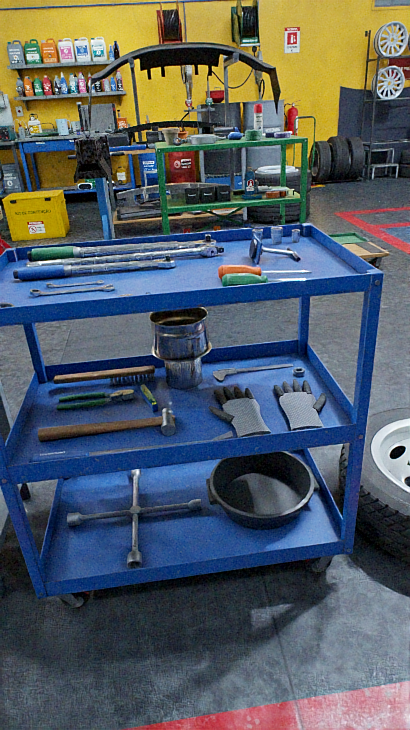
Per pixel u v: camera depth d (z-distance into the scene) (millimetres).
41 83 6650
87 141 3041
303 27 6822
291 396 1251
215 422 1200
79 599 1278
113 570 1264
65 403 1317
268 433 1131
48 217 5066
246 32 6422
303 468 1464
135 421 1181
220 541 1329
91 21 6491
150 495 1502
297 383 1319
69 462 1036
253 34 6489
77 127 6881
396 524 1312
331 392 1289
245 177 3373
